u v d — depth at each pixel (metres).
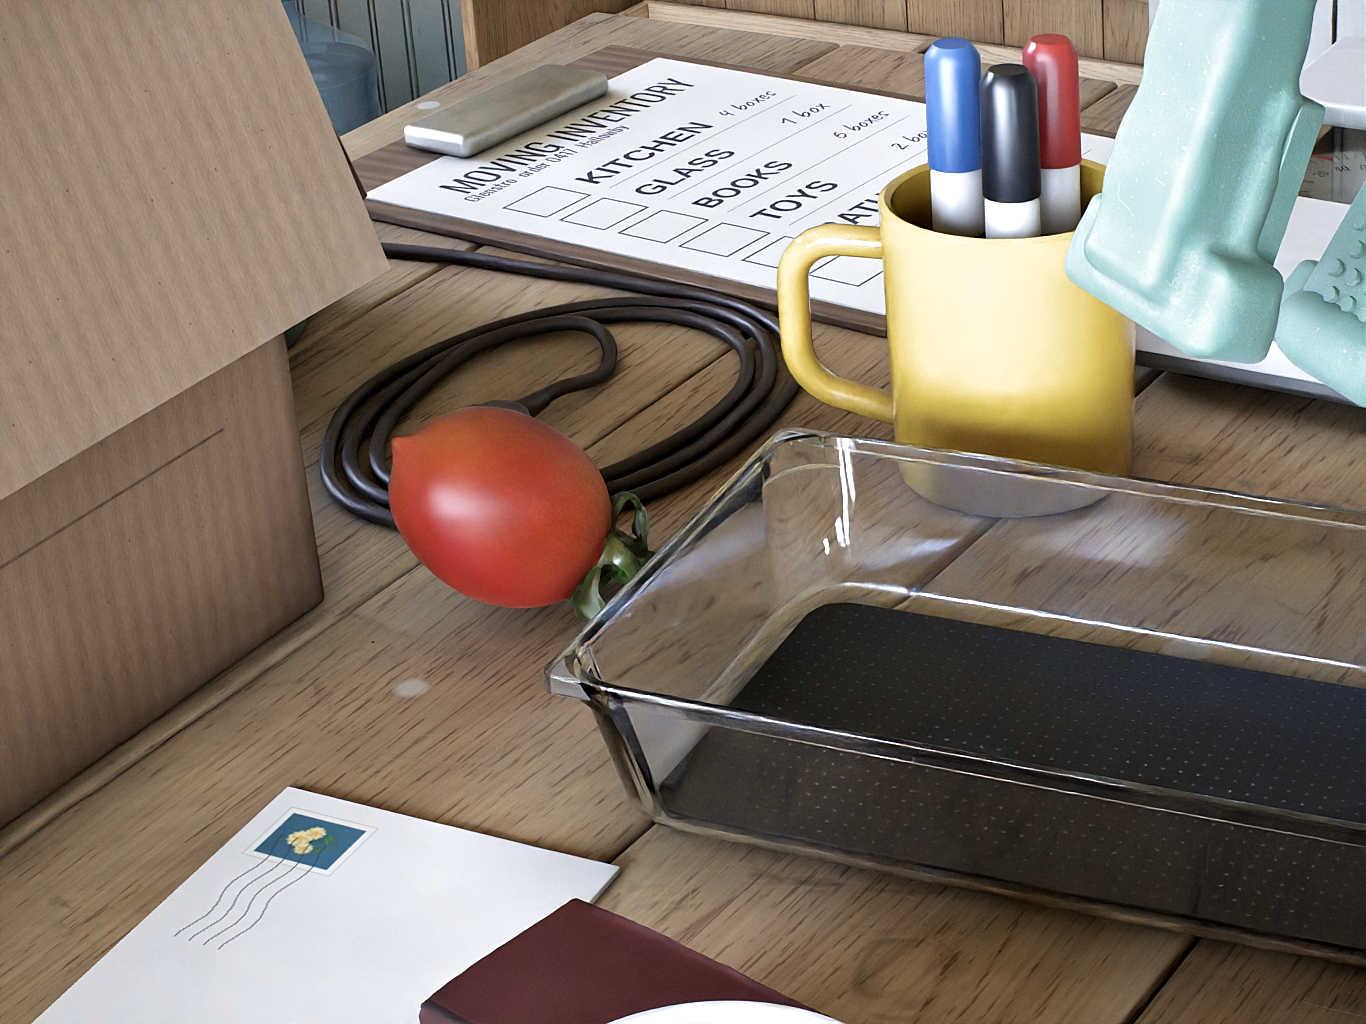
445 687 0.786
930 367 0.835
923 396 0.842
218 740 0.768
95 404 0.670
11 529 0.712
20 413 0.651
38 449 0.654
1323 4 2.235
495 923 0.676
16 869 0.716
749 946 0.664
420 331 1.020
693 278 1.035
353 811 0.727
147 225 0.689
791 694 0.757
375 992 0.654
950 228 0.845
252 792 0.743
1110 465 0.851
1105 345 0.828
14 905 0.700
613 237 1.077
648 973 0.571
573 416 0.942
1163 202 0.377
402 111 1.257
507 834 0.716
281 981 0.660
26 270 0.658
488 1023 0.559
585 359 0.985
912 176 0.860
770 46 1.302
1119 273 0.385
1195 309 0.379
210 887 0.699
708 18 3.313
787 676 0.766
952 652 0.771
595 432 0.930
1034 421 0.830
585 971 0.573
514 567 0.785
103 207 0.679
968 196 0.840
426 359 0.989
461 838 0.711
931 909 0.671
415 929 0.676
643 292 1.033
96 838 0.727
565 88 1.216
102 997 0.658
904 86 1.233
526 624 0.815
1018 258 0.804
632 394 0.955
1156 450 0.886
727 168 1.138
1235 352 0.381
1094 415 0.837
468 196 1.132
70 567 0.734
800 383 0.882
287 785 0.745
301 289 0.729
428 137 1.180
